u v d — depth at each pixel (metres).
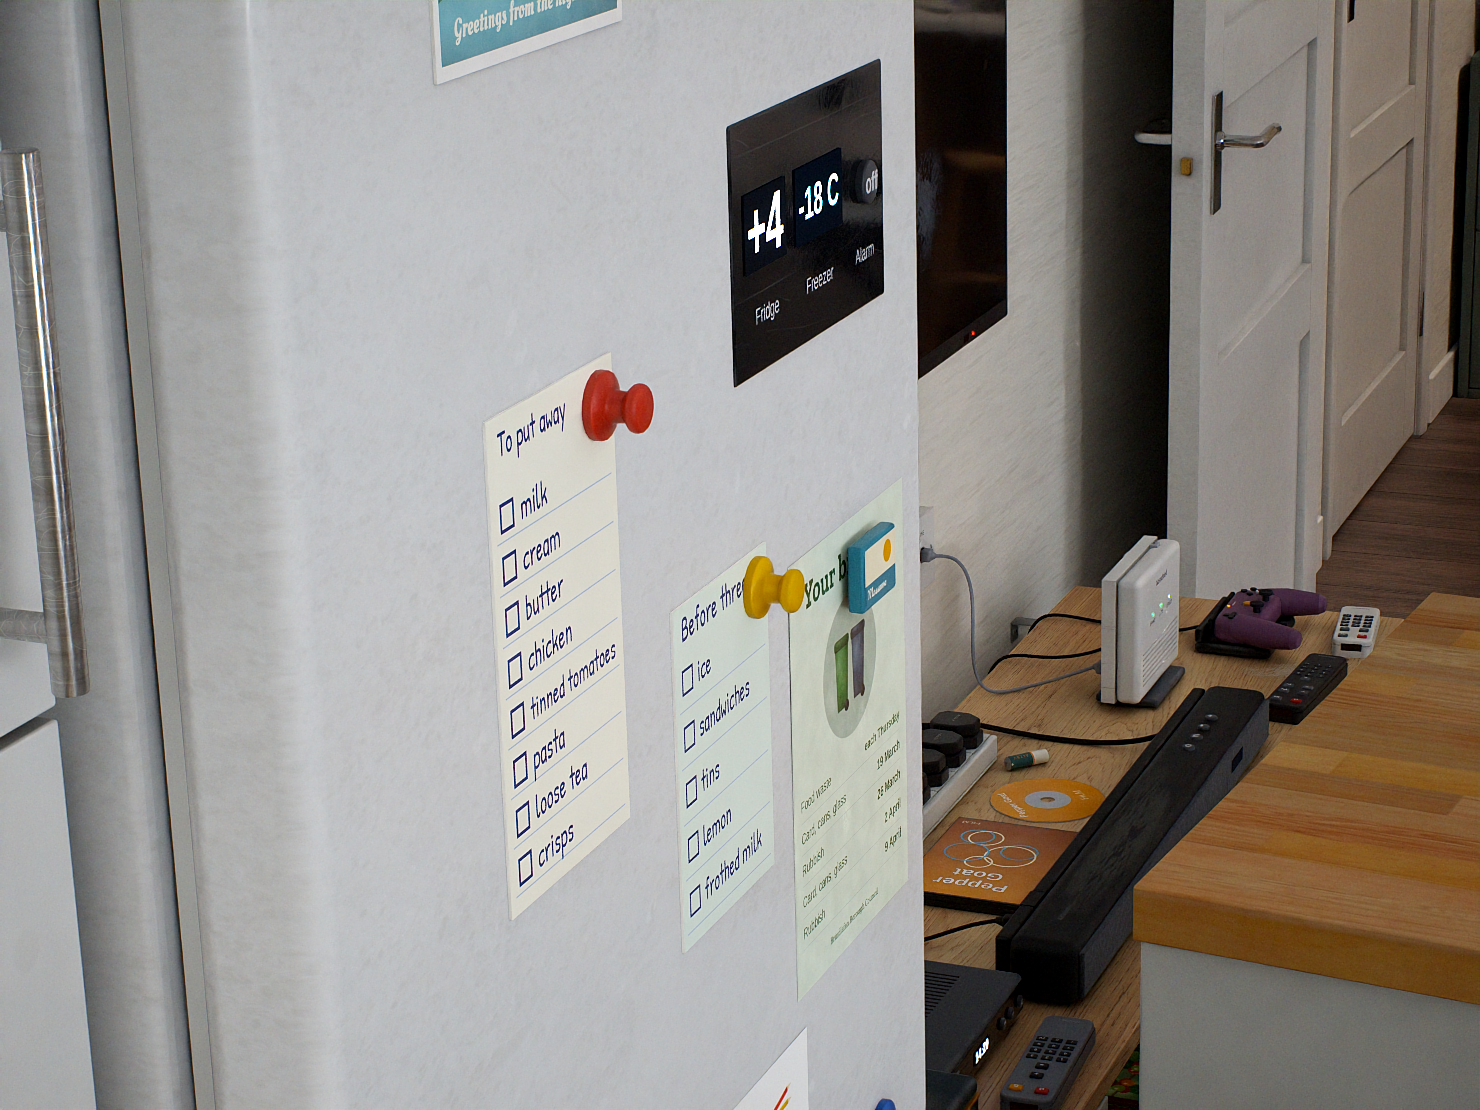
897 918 1.598
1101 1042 2.788
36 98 0.998
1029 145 3.876
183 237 0.992
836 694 1.485
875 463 1.506
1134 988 2.888
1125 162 4.273
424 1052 1.129
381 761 1.080
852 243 1.446
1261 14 4.190
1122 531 4.431
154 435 1.033
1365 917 1.994
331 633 1.040
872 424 1.497
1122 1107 3.076
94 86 0.998
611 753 1.252
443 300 1.090
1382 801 2.172
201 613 1.031
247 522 1.014
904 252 1.516
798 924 1.467
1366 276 5.891
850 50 1.425
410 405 1.075
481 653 1.142
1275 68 4.305
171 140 0.983
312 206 1.003
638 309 1.239
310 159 0.999
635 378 1.243
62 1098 1.069
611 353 1.220
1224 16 4.044
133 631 1.049
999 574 3.925
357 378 1.040
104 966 1.091
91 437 1.028
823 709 1.471
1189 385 4.026
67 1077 1.071
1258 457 4.485
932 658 3.716
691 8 1.259
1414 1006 1.992
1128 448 4.420
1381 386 6.047
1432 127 6.214
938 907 3.069
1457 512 5.904
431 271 1.080
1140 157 4.339
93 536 1.039
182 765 1.068
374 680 1.070
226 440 1.008
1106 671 3.539
